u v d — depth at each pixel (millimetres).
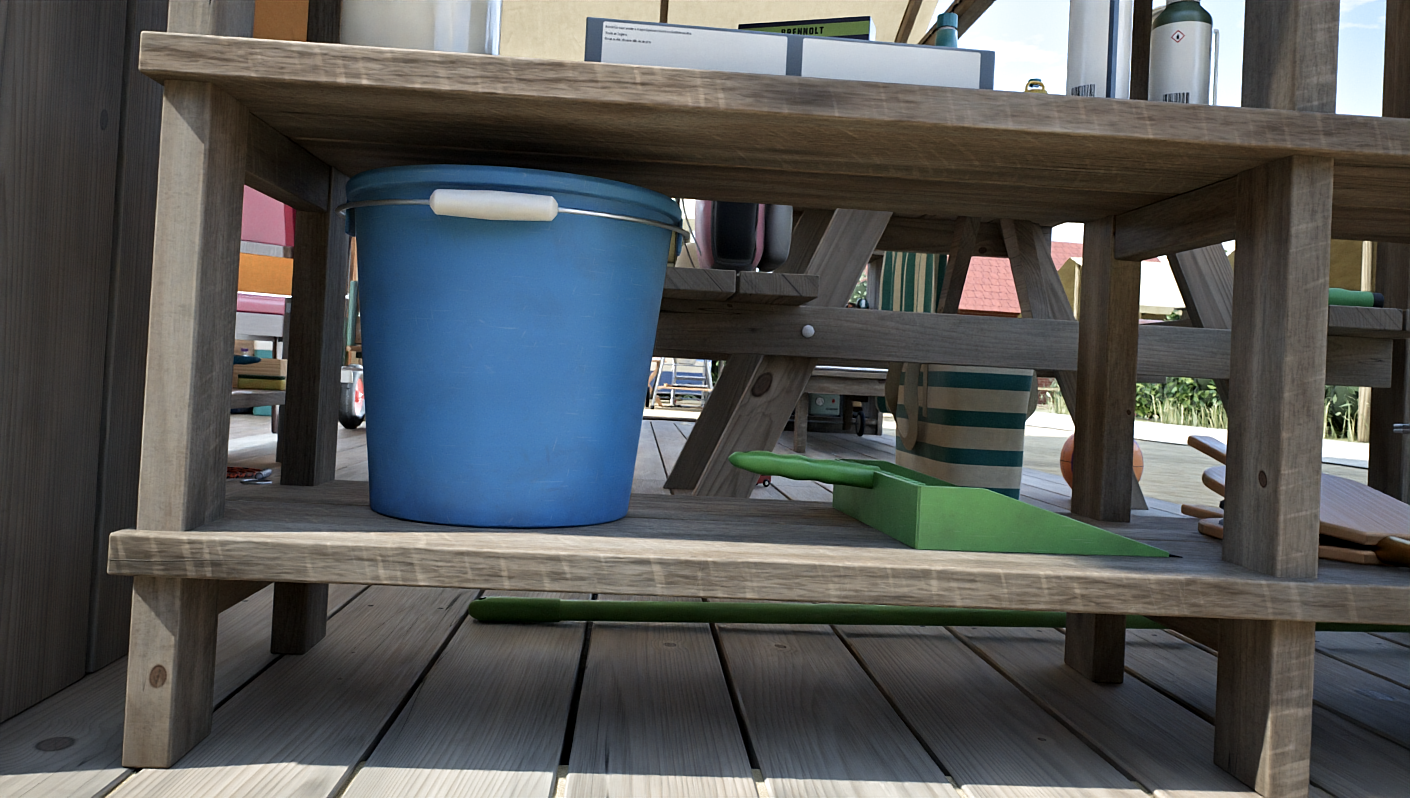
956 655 1094
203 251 699
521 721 819
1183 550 845
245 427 3933
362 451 3166
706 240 1727
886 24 6049
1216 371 1865
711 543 757
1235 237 809
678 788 702
